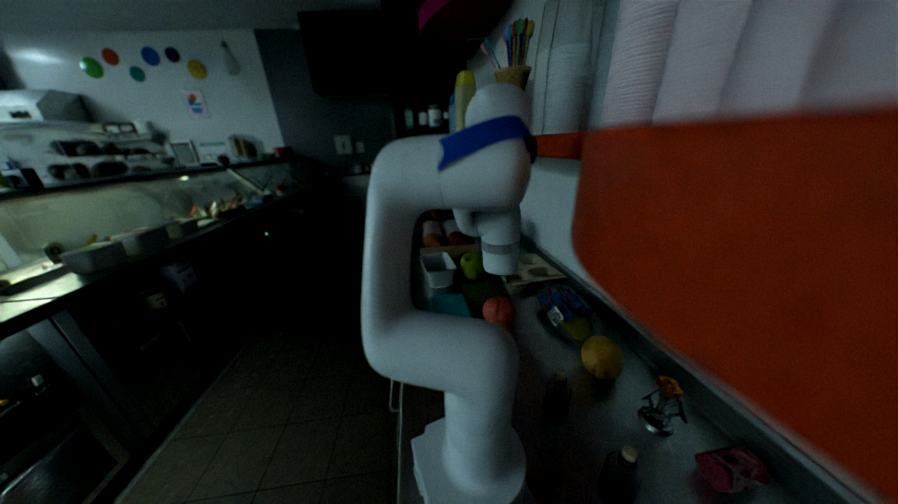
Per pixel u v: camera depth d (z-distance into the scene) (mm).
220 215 1976
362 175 4399
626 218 115
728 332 80
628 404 474
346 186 4426
